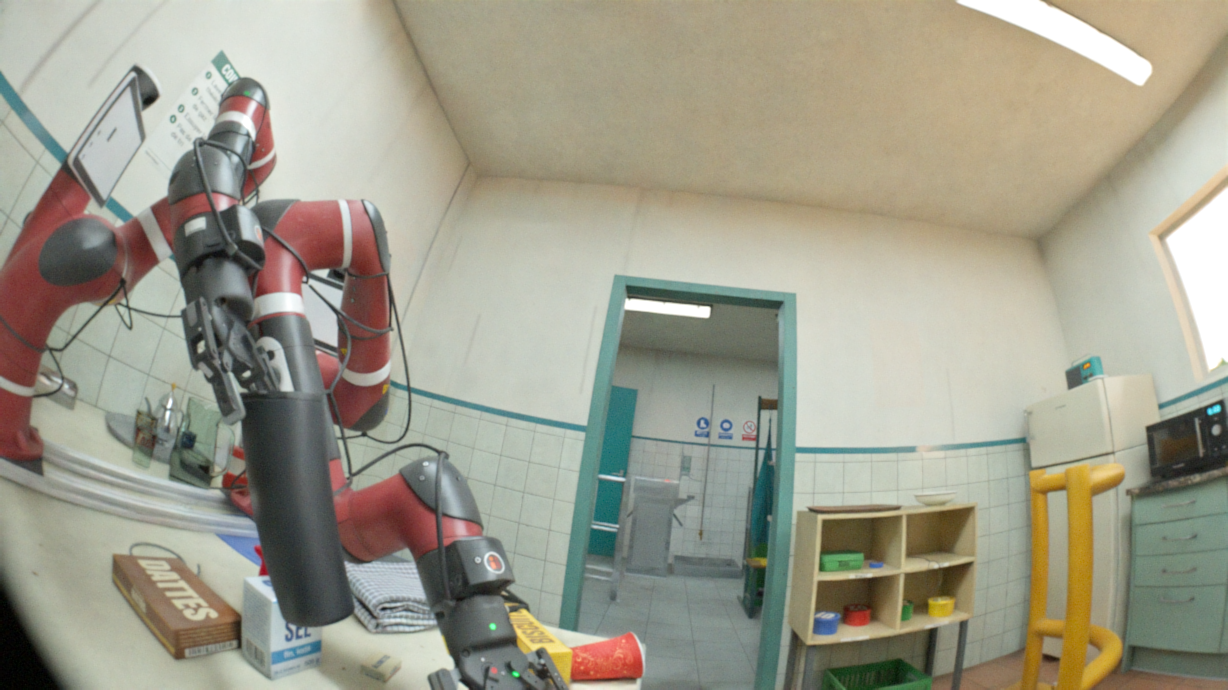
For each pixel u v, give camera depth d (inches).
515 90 75.91
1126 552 34.26
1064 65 51.40
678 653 66.41
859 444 71.25
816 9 55.99
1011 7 43.70
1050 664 34.34
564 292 85.72
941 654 47.74
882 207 95.78
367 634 12.83
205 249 8.89
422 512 12.86
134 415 17.02
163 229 14.52
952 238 96.06
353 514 12.16
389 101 62.71
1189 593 17.48
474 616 10.29
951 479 66.44
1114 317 65.18
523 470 67.05
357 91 53.85
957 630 49.99
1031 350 80.34
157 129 20.17
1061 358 78.94
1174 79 42.16
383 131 62.79
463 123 84.52
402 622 14.84
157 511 8.79
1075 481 28.67
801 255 91.96
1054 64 52.05
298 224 15.97
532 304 84.05
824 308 85.59
